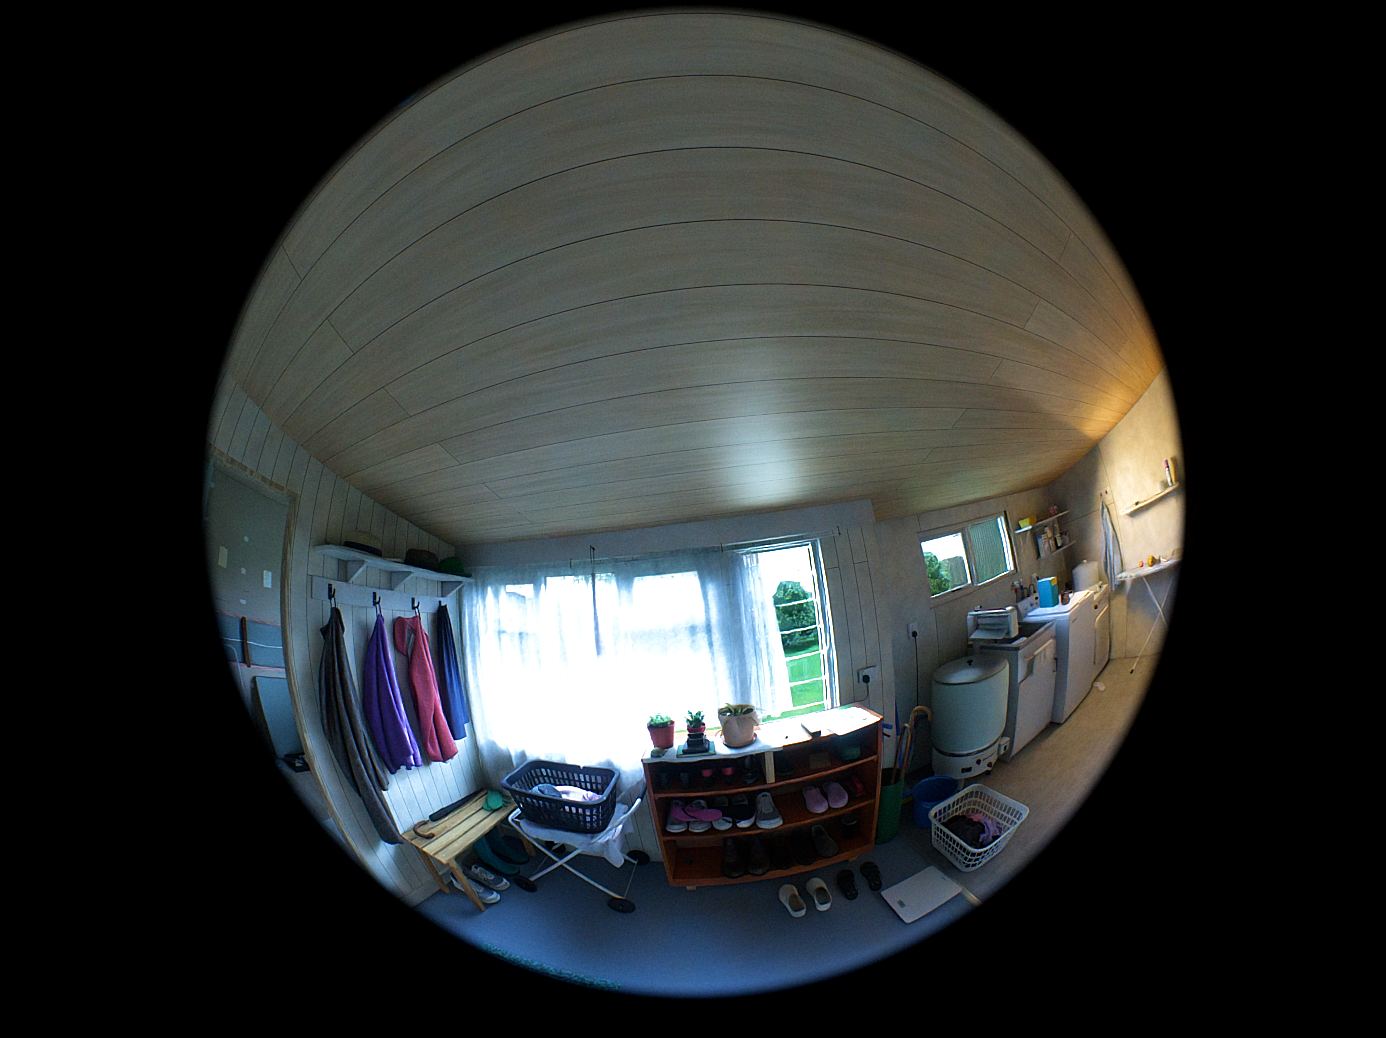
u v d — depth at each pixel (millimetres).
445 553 1547
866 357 718
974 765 901
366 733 576
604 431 913
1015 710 1001
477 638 1540
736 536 1588
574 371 693
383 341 442
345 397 515
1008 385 764
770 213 396
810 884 670
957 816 663
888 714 1281
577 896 651
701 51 109
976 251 368
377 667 794
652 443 996
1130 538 785
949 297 507
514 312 514
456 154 181
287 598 432
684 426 937
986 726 951
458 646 1478
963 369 726
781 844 987
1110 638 849
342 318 327
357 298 314
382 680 777
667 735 1158
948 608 1776
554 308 531
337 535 771
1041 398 800
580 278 483
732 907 623
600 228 399
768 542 1615
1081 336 430
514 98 130
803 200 366
